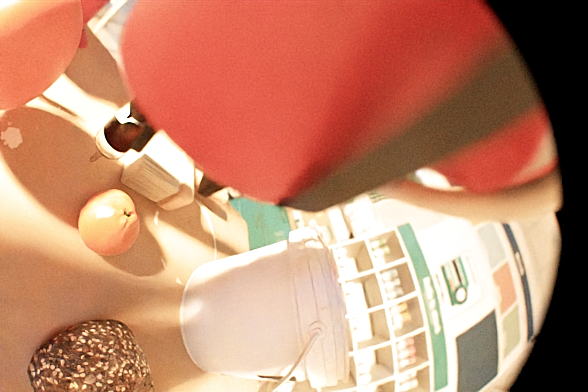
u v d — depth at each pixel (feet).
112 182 0.587
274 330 0.520
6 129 0.214
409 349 2.498
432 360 1.889
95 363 0.248
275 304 0.558
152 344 0.526
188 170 0.816
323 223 7.062
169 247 0.799
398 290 3.462
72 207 0.420
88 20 0.334
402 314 3.087
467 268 3.219
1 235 0.201
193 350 0.634
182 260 0.858
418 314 2.904
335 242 6.452
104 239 0.393
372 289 4.332
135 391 0.285
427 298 2.806
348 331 3.951
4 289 0.175
